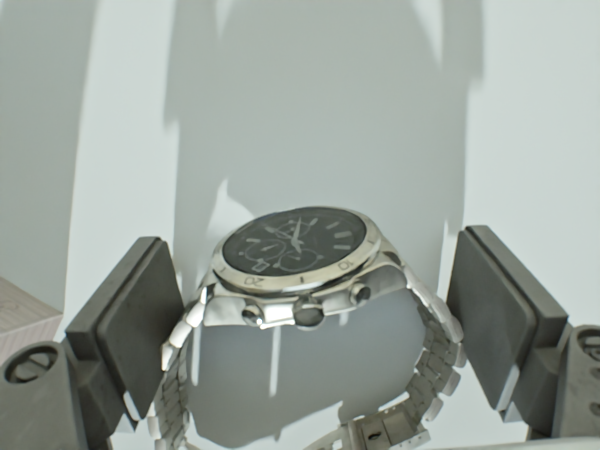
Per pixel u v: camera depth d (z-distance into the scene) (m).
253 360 0.116
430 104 0.119
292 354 0.116
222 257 0.089
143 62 0.119
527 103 0.119
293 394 0.116
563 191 0.117
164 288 0.097
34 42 0.120
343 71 0.119
